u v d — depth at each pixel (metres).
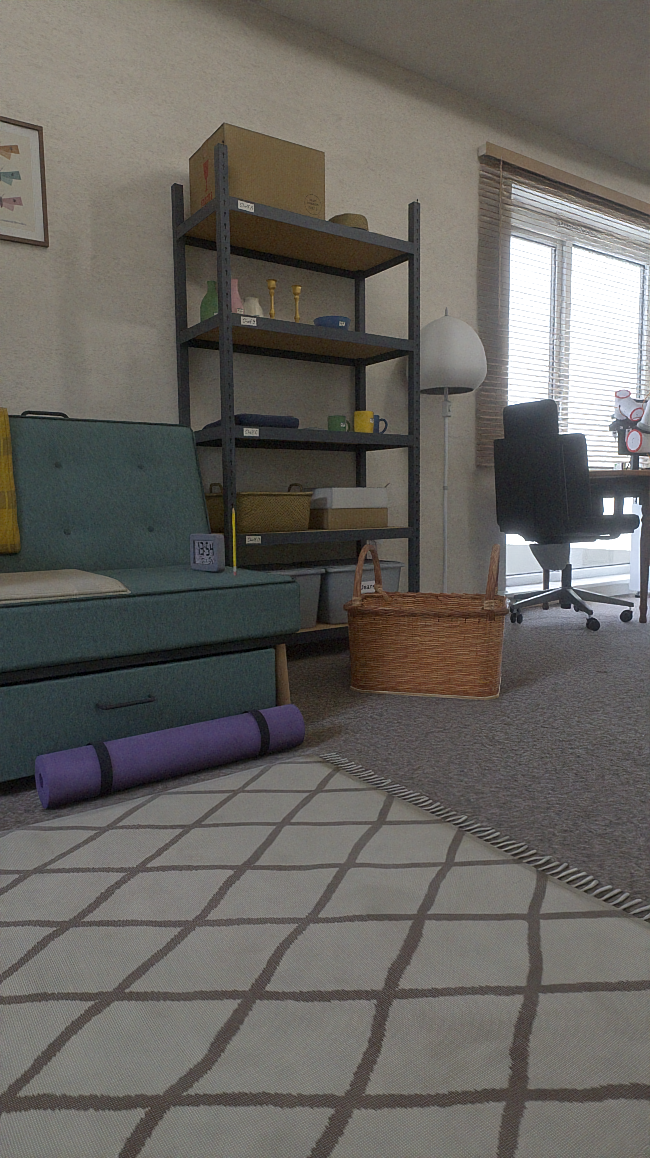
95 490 2.103
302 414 3.165
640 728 1.930
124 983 0.922
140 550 2.132
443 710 2.116
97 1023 0.852
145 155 2.694
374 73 3.246
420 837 1.309
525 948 0.984
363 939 1.008
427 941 1.001
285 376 3.102
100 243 2.625
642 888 1.141
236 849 1.273
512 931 1.022
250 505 2.638
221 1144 0.691
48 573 1.867
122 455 2.174
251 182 2.538
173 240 2.744
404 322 3.450
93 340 2.636
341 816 1.400
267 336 2.801
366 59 3.216
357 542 3.346
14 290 2.475
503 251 3.790
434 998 0.887
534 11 2.969
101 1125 0.714
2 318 2.460
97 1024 0.851
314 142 3.098
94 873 1.197
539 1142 0.690
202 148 2.621
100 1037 0.830
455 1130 0.703
